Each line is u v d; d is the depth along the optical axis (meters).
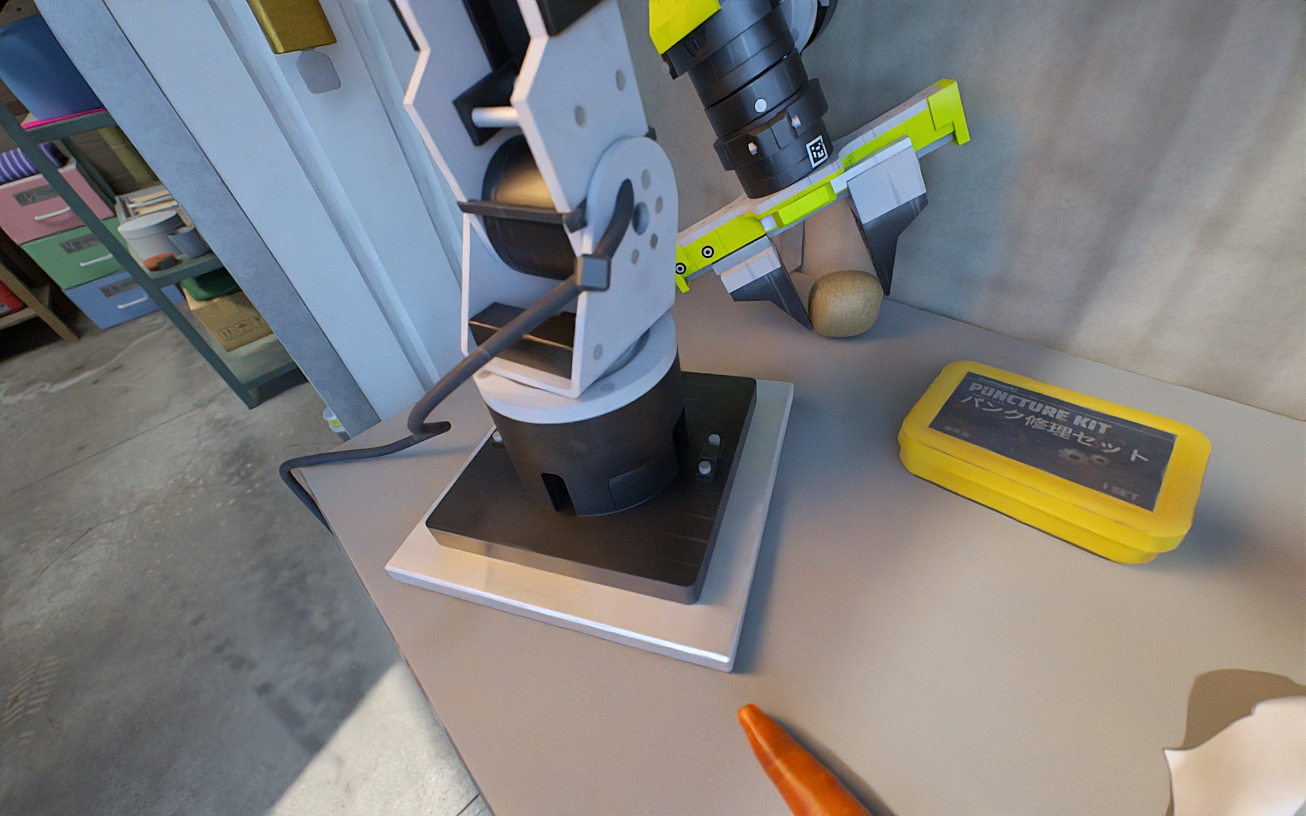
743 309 0.421
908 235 0.377
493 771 0.200
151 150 0.334
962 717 0.192
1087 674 0.196
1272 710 0.157
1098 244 0.299
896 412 0.313
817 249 0.441
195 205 0.358
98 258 2.602
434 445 0.348
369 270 0.463
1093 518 0.215
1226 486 0.247
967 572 0.233
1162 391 0.296
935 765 0.182
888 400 0.321
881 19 0.317
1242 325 0.274
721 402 0.298
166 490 1.684
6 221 2.360
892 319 0.384
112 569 1.459
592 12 0.159
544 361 0.209
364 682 1.114
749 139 0.281
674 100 0.465
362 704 1.079
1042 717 0.188
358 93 0.395
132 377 2.294
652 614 0.225
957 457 0.244
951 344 0.353
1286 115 0.227
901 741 0.189
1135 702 0.188
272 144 0.374
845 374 0.345
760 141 0.273
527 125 0.155
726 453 0.268
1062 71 0.271
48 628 1.338
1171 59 0.243
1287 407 0.279
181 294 2.868
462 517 0.260
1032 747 0.182
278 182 0.385
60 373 2.418
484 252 0.220
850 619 0.224
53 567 1.497
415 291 0.487
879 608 0.226
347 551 0.291
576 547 0.238
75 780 1.047
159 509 1.620
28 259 2.805
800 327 0.392
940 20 0.296
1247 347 0.277
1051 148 0.291
